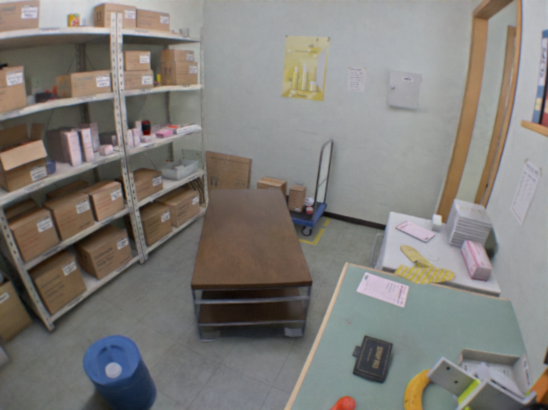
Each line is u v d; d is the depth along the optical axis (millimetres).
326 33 2279
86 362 937
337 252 2390
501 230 970
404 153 2416
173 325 1583
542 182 695
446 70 1998
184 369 1316
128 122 2201
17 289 1457
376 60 2208
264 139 2933
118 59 1492
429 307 741
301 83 2549
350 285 836
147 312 1652
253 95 2791
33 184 1190
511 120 996
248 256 1549
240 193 2329
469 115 1888
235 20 2543
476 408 145
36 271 1327
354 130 2527
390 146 2446
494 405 139
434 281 850
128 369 968
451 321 685
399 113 2304
